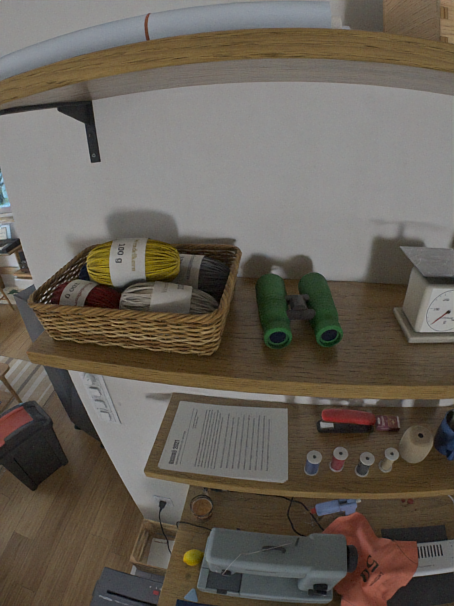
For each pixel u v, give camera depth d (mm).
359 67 272
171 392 925
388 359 452
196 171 595
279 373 447
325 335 478
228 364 469
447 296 437
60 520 1585
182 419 832
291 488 652
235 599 766
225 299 460
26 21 470
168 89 523
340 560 636
